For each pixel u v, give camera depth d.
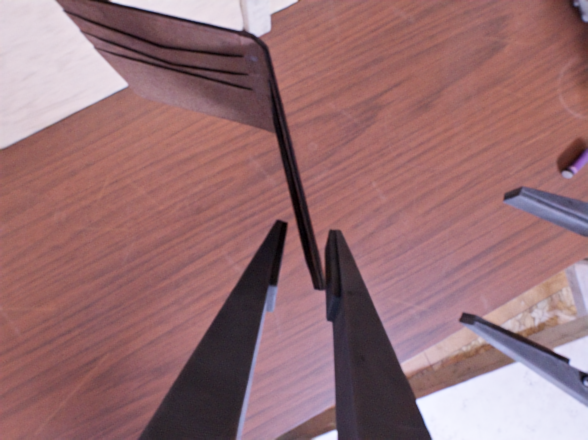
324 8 0.362
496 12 0.376
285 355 0.364
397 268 0.371
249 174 0.359
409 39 0.369
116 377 0.351
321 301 0.366
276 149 0.360
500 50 0.377
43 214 0.344
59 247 0.346
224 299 0.358
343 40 0.364
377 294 0.370
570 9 0.382
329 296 0.081
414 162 0.371
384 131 0.369
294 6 0.360
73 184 0.346
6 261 0.342
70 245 0.347
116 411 0.352
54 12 0.227
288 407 0.365
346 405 0.056
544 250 0.383
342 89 0.365
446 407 0.477
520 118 0.380
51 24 0.235
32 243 0.344
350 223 0.367
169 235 0.354
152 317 0.353
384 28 0.367
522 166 0.380
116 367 0.351
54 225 0.345
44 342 0.346
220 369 0.053
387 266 0.371
